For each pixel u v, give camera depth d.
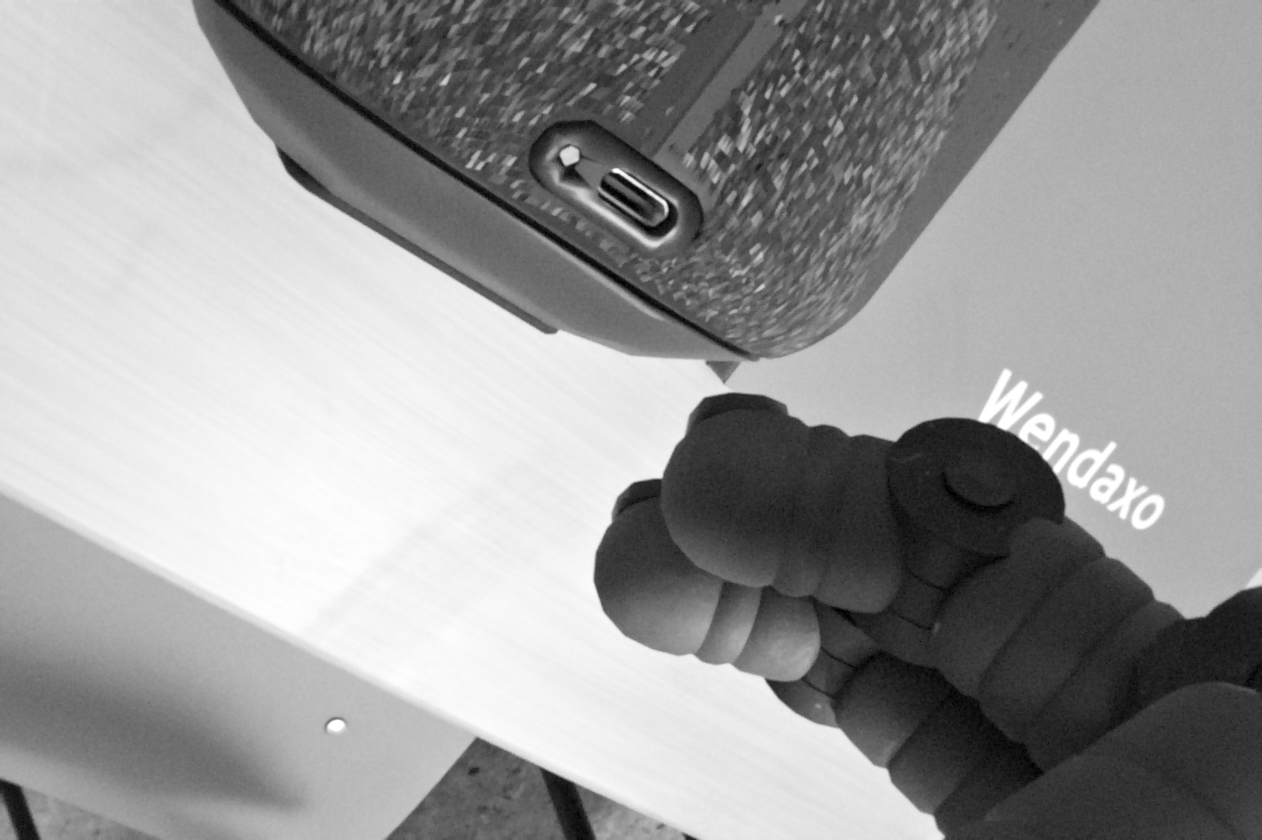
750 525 0.091
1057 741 0.085
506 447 0.274
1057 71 0.270
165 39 0.211
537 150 0.137
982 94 0.154
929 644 0.092
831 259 0.156
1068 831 0.055
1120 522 0.345
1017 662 0.086
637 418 0.283
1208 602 0.378
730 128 0.142
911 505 0.089
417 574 0.280
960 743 0.099
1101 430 0.325
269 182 0.230
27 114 0.208
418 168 0.141
